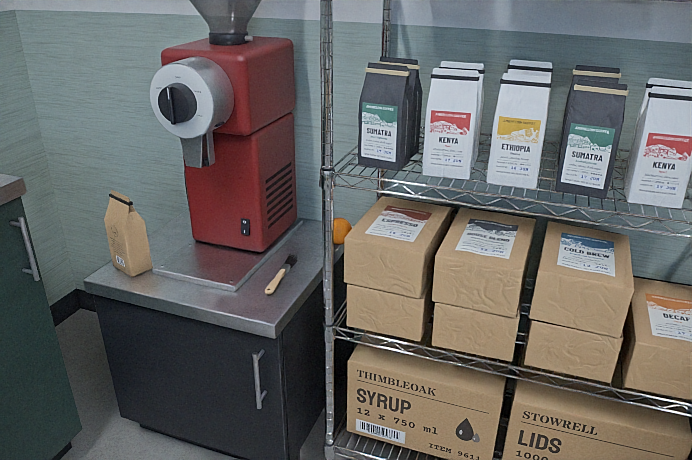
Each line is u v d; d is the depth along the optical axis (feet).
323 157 4.032
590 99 3.515
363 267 4.359
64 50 6.292
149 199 6.755
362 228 4.455
